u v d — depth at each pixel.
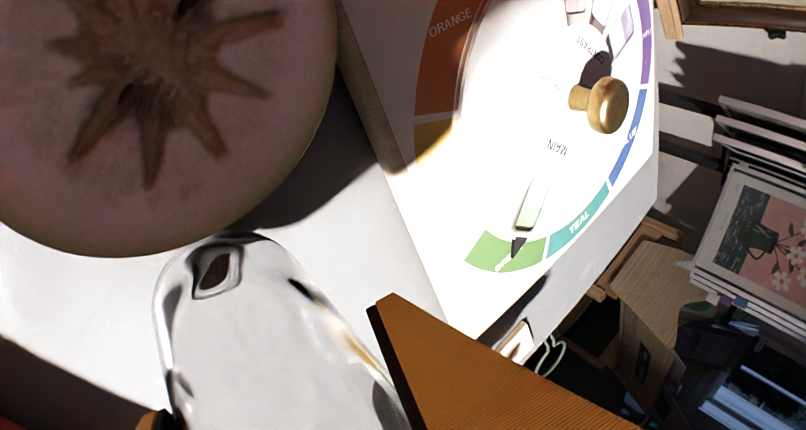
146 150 0.069
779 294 0.842
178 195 0.076
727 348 1.407
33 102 0.052
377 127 0.132
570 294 0.302
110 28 0.057
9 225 0.055
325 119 0.135
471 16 0.136
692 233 1.500
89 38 0.055
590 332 2.134
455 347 0.051
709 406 2.207
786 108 0.877
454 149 0.153
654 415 1.531
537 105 0.169
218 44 0.070
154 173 0.072
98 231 0.068
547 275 0.265
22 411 0.099
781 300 0.835
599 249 0.305
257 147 0.084
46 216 0.060
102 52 0.057
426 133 0.143
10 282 0.090
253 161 0.085
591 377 1.951
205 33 0.068
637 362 1.491
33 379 0.100
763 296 0.877
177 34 0.065
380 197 0.160
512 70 0.154
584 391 1.914
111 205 0.068
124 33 0.059
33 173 0.056
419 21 0.125
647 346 1.324
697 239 1.494
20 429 0.093
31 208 0.057
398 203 0.157
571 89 0.180
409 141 0.140
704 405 2.230
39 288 0.096
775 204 0.890
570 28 0.165
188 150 0.074
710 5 0.562
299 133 0.089
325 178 0.143
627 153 0.245
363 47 0.118
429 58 0.132
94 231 0.067
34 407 0.102
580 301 1.967
